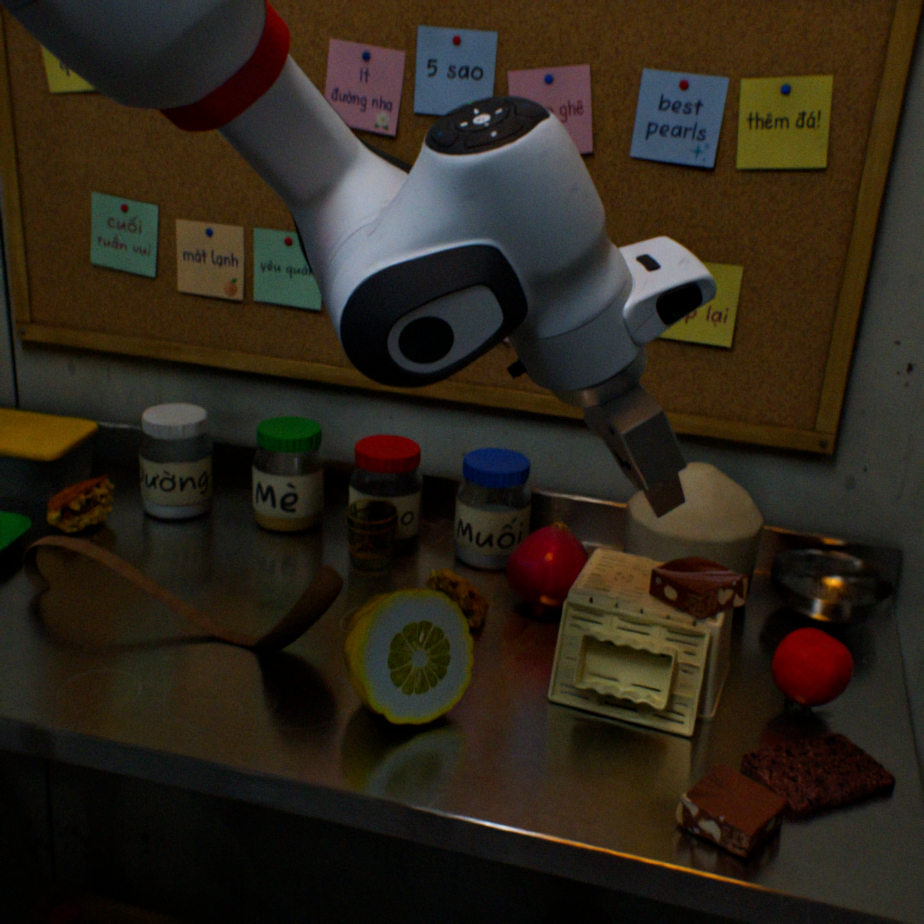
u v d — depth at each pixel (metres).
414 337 0.680
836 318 1.087
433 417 1.248
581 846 0.801
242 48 0.599
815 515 1.174
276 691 0.949
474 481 1.139
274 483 1.194
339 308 0.687
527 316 0.711
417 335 0.680
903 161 1.043
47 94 1.224
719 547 1.062
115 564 1.037
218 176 1.205
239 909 1.567
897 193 1.053
